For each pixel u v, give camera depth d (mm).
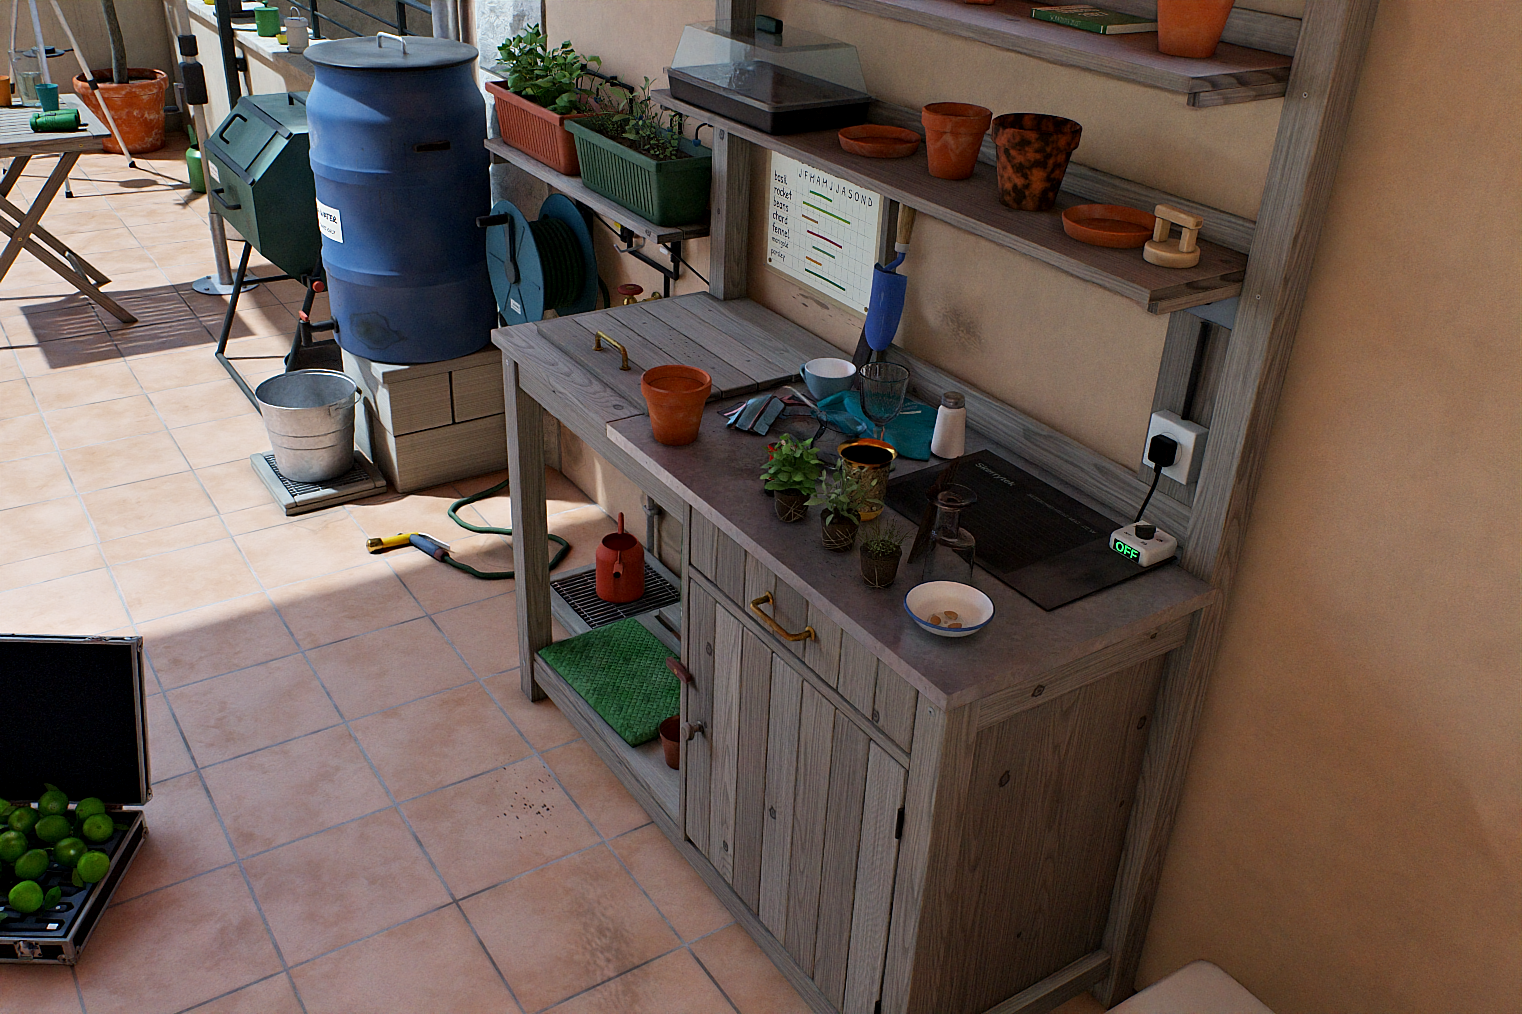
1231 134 1837
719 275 2906
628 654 2999
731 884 2421
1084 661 1892
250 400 4453
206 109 6987
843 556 1983
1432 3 1566
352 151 3508
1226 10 1640
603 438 2440
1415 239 1653
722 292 2913
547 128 3204
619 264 3467
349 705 3075
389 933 2485
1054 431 2229
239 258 5732
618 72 3228
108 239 5882
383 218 3585
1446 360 1657
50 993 2336
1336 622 1884
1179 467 1968
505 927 2509
